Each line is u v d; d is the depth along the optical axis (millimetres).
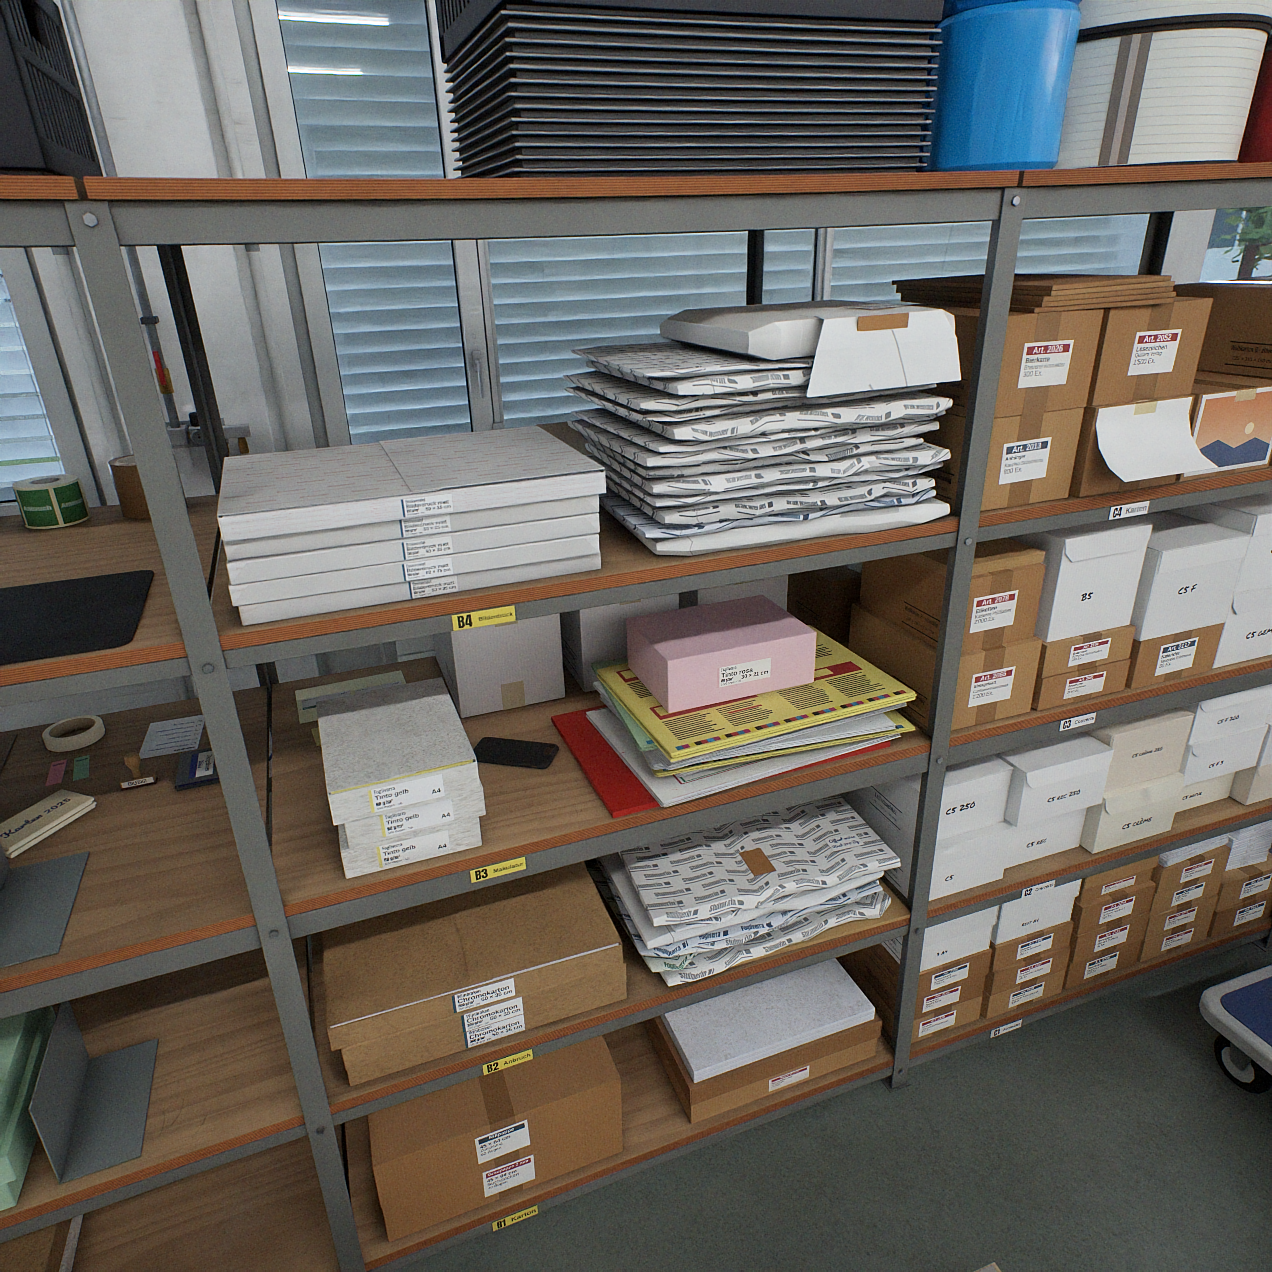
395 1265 1687
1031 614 1695
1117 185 1367
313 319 2999
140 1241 1715
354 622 1197
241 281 2734
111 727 1834
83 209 929
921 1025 2043
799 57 1158
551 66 1049
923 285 1666
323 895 1340
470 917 1676
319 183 987
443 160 2997
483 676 1804
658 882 1728
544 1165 1767
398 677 2001
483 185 1046
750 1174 1879
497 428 3345
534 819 1496
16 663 1084
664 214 1142
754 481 1353
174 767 1684
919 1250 1738
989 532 1537
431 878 1396
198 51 2524
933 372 1358
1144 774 2005
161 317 2586
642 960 1761
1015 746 1770
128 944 1261
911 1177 1866
